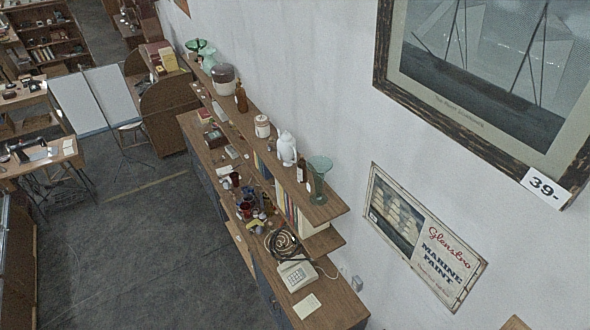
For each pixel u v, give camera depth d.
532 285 0.996
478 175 1.023
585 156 0.706
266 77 2.257
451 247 1.245
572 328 0.932
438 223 1.260
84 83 3.533
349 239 2.031
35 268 3.404
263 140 2.340
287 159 2.066
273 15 1.834
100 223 3.942
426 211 1.296
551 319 0.982
